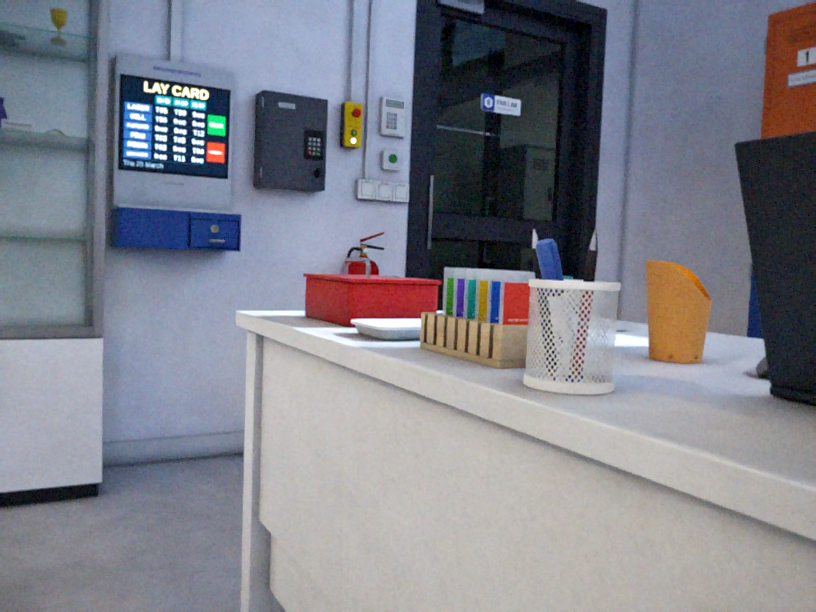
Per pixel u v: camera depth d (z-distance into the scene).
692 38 3.583
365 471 0.928
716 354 0.961
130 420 2.782
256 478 1.321
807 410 0.587
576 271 3.873
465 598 0.723
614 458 0.497
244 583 1.353
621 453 0.491
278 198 3.006
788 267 0.588
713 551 0.467
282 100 2.879
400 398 0.846
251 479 1.317
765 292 0.616
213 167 2.792
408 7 3.232
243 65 2.888
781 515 0.388
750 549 0.443
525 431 0.583
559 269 0.623
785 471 0.402
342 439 0.993
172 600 1.715
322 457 1.056
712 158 3.482
